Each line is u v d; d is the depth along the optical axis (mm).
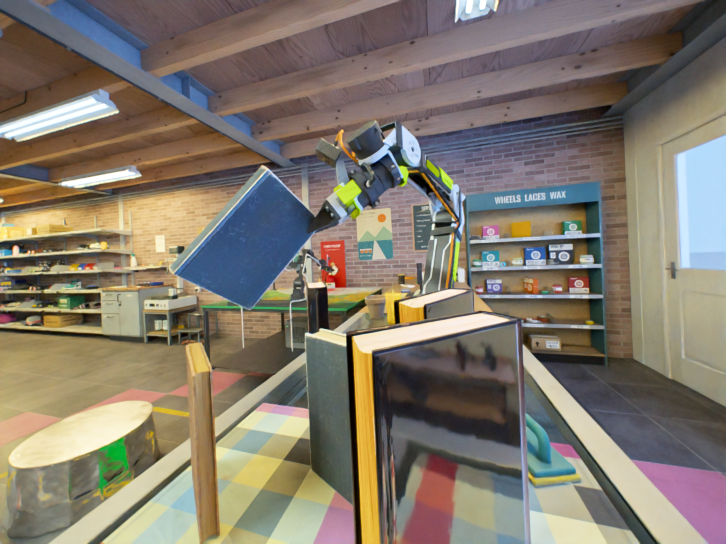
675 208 2239
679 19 1906
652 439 1636
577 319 2927
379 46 2031
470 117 2980
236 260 393
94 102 2105
